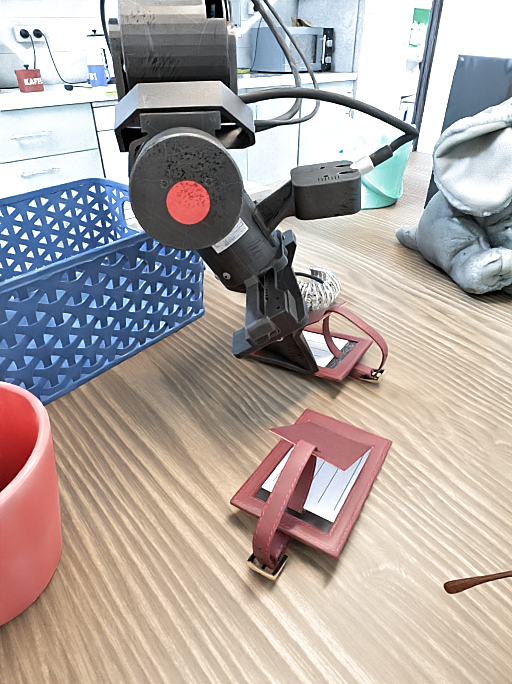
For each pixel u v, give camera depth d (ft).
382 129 2.728
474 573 0.795
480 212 1.516
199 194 0.766
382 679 0.662
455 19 3.212
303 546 0.842
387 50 9.823
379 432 1.087
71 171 6.598
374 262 1.912
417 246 1.955
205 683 0.659
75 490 0.950
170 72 0.829
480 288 1.568
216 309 1.587
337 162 1.051
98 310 1.184
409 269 1.853
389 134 2.706
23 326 1.034
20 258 1.591
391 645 0.700
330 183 0.948
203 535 0.863
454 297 1.651
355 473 0.950
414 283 1.747
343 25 9.385
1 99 5.603
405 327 1.481
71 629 0.722
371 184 2.387
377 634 0.714
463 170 1.522
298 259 1.942
